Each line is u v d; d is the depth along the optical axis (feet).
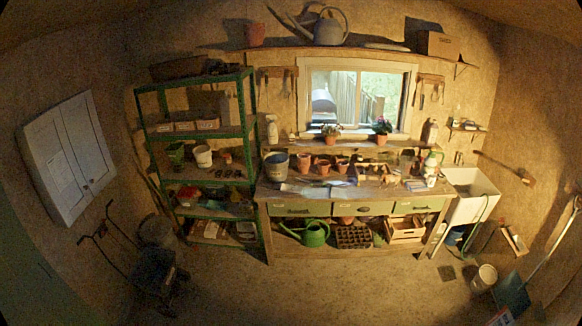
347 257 6.757
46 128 2.531
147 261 5.466
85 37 3.622
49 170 2.635
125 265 5.489
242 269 7.007
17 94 1.894
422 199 5.372
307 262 7.232
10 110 1.759
